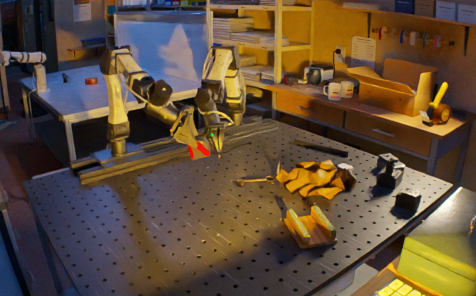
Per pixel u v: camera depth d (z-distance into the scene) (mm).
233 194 1382
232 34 3262
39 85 3152
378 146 2871
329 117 2404
